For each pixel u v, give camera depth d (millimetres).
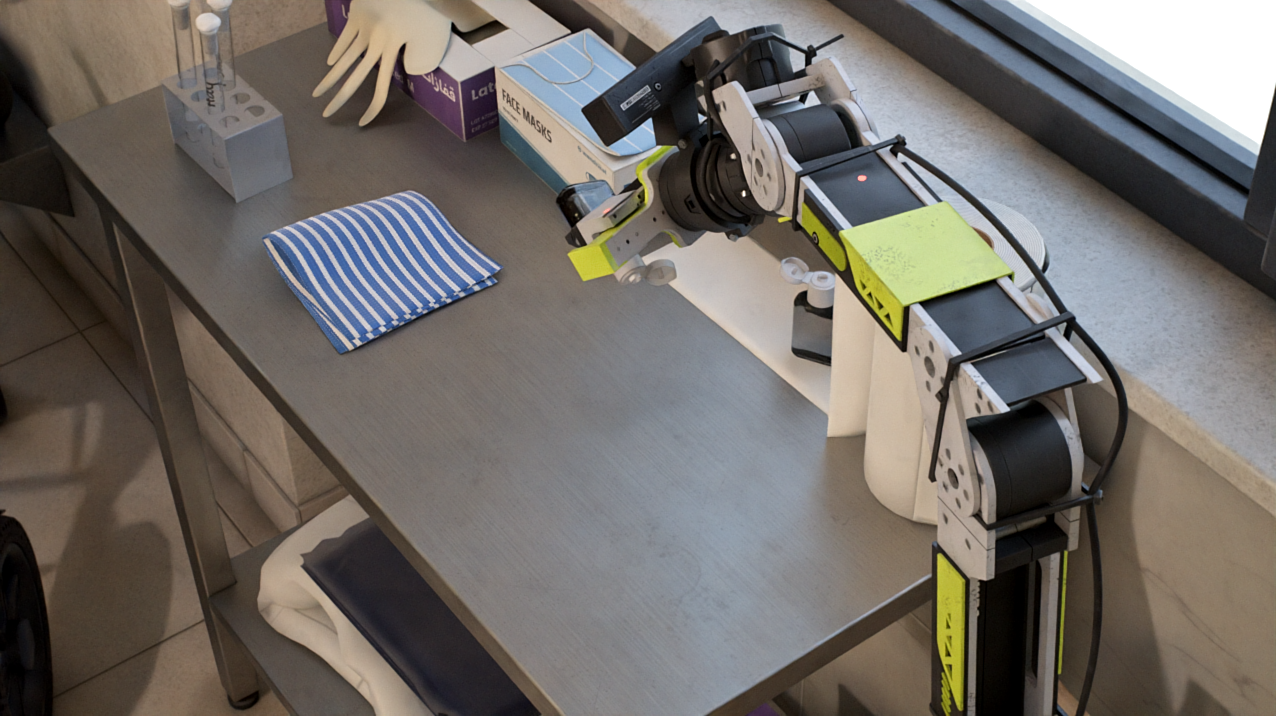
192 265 1694
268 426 2470
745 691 1359
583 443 1534
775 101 1294
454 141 1821
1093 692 1683
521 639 1392
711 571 1437
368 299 1649
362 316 1633
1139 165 1540
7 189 2747
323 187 1772
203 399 2667
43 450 2724
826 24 1761
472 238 1718
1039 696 1185
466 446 1532
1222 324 1466
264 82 1892
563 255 1700
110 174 1788
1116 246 1533
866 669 2006
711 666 1374
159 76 2223
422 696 2039
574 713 1345
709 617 1406
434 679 2046
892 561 1443
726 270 1683
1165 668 1583
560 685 1362
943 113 1662
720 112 1244
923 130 1645
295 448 2461
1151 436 1473
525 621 1404
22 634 2256
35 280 2988
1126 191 1565
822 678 2097
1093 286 1498
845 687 2062
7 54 2763
